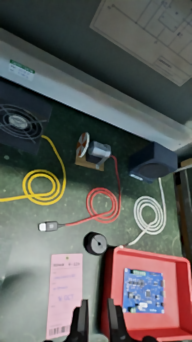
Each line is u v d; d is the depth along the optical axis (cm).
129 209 40.9
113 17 27.9
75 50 32.9
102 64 34.9
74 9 27.4
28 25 29.7
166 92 39.8
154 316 35.1
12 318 25.2
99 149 35.9
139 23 28.3
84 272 31.8
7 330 24.5
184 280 38.9
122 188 41.8
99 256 34.0
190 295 37.1
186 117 46.2
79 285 30.6
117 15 27.6
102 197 38.5
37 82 30.3
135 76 36.8
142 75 36.5
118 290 33.3
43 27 29.8
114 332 13.3
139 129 39.5
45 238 30.5
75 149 39.0
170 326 36.0
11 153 32.3
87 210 35.8
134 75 36.6
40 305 27.2
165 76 36.2
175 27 28.5
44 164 34.6
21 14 28.4
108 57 33.6
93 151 35.6
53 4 27.0
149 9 26.7
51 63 27.8
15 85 36.9
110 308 15.8
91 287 31.6
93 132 43.0
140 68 35.2
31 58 26.6
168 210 46.8
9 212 29.1
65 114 40.7
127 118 36.6
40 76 29.2
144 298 35.0
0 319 24.6
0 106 27.8
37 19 28.9
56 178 34.5
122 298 33.2
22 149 32.9
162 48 31.5
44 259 29.4
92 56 33.7
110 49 32.3
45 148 35.7
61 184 34.9
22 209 30.2
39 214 31.3
